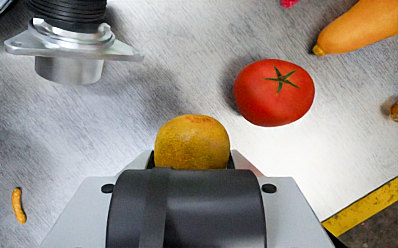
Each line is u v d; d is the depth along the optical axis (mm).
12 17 276
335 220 1137
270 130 292
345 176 298
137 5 279
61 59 227
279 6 284
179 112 287
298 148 294
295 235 105
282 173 295
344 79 291
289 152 294
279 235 105
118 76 283
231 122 290
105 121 285
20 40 205
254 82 238
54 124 284
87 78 246
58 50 208
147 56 283
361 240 1147
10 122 282
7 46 195
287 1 272
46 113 283
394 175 300
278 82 237
